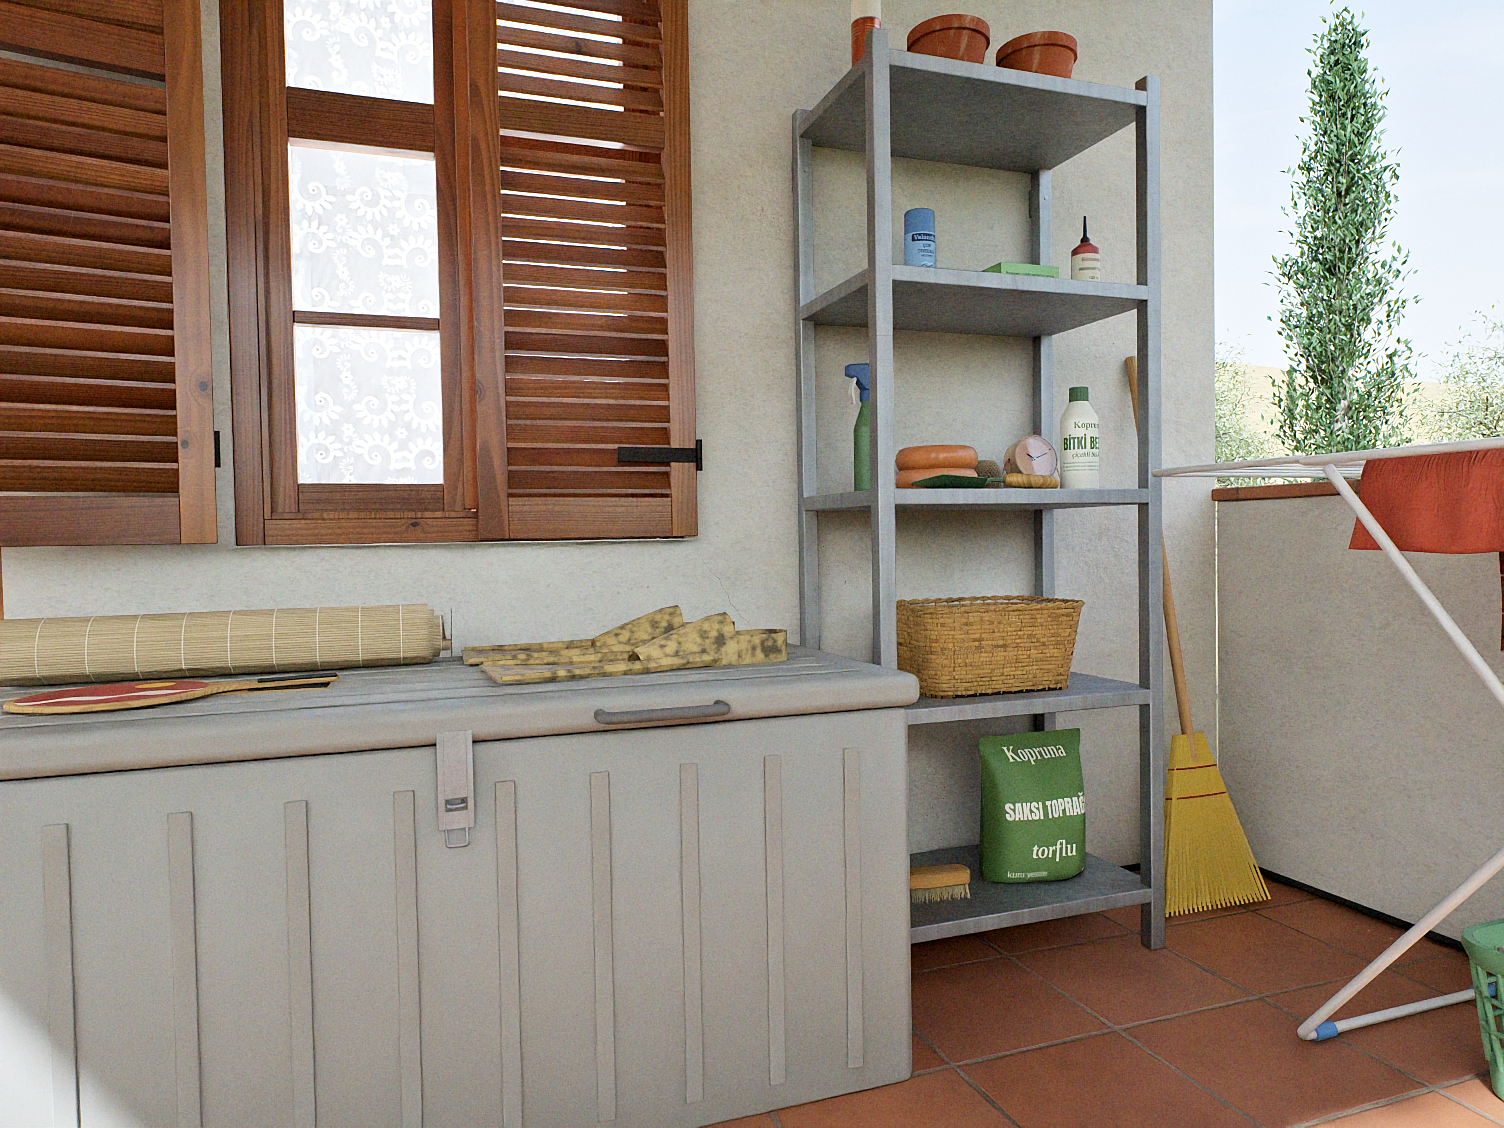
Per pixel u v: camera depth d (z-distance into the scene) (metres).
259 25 1.720
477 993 1.234
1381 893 2.007
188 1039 1.123
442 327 1.832
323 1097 1.176
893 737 1.424
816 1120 1.352
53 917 1.077
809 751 1.380
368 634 1.527
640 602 1.913
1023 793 1.916
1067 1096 1.399
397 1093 1.204
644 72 1.883
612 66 1.865
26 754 1.059
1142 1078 1.442
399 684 1.395
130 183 1.542
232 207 1.684
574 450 1.853
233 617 1.483
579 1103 1.280
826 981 1.395
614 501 1.857
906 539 2.106
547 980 1.263
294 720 1.152
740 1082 1.355
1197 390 2.361
